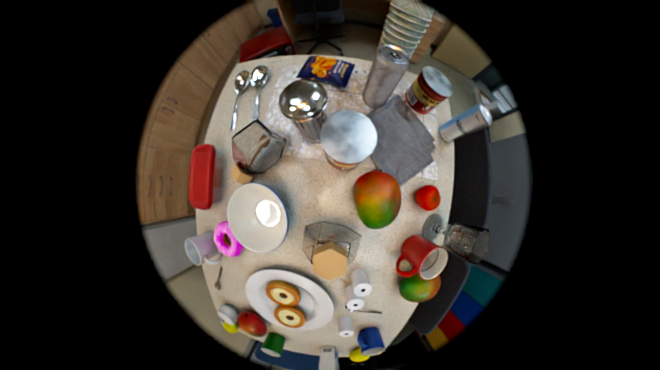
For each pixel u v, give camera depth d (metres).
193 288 0.561
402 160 0.298
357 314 0.288
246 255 0.297
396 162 0.298
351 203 0.301
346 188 0.302
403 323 0.283
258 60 0.320
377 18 0.948
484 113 0.157
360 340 0.220
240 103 0.313
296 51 1.109
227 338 0.299
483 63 0.624
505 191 0.586
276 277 0.274
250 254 0.297
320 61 0.263
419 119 0.304
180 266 0.621
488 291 0.368
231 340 0.302
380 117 0.299
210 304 0.529
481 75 0.882
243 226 0.263
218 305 0.287
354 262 0.296
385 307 0.289
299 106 0.162
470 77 1.060
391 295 0.290
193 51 0.402
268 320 0.263
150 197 0.428
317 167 0.305
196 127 0.890
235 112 0.305
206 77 0.765
